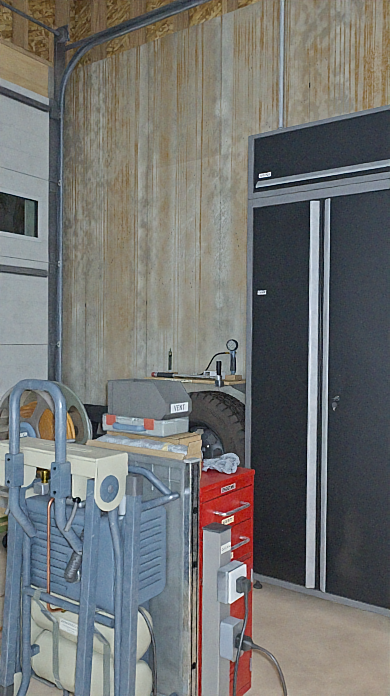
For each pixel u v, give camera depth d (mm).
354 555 2692
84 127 4527
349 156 2691
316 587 2801
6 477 1610
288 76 3526
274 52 3579
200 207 3905
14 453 1605
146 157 4171
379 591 2627
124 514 1592
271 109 3594
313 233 2771
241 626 1683
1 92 4097
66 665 1762
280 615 2739
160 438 2024
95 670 1707
